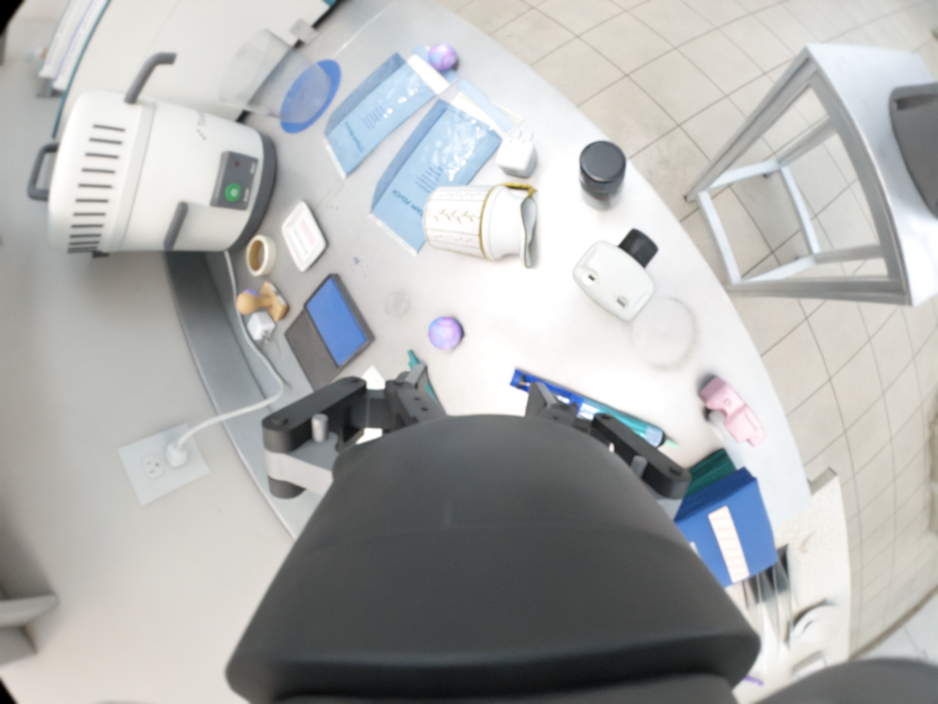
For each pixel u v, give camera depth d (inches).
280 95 15.34
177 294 16.28
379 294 15.40
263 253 17.45
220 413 15.90
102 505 7.07
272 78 15.35
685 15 30.92
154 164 8.45
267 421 3.18
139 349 12.70
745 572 9.54
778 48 26.71
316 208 15.70
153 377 13.03
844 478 36.74
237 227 15.77
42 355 6.01
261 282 17.86
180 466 12.19
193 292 17.64
